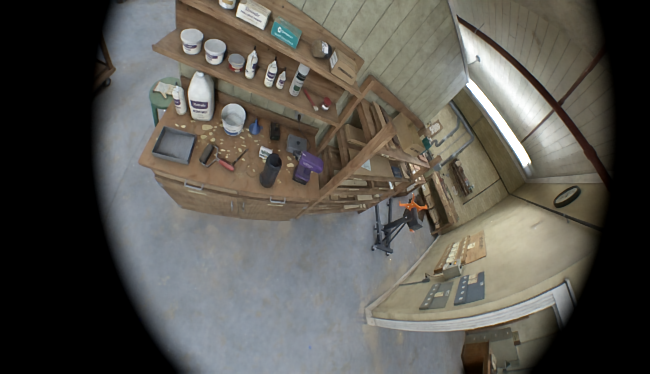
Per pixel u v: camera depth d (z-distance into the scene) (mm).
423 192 4105
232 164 662
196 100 517
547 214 737
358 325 1169
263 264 1025
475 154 3481
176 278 442
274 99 698
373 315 1235
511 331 1115
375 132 939
